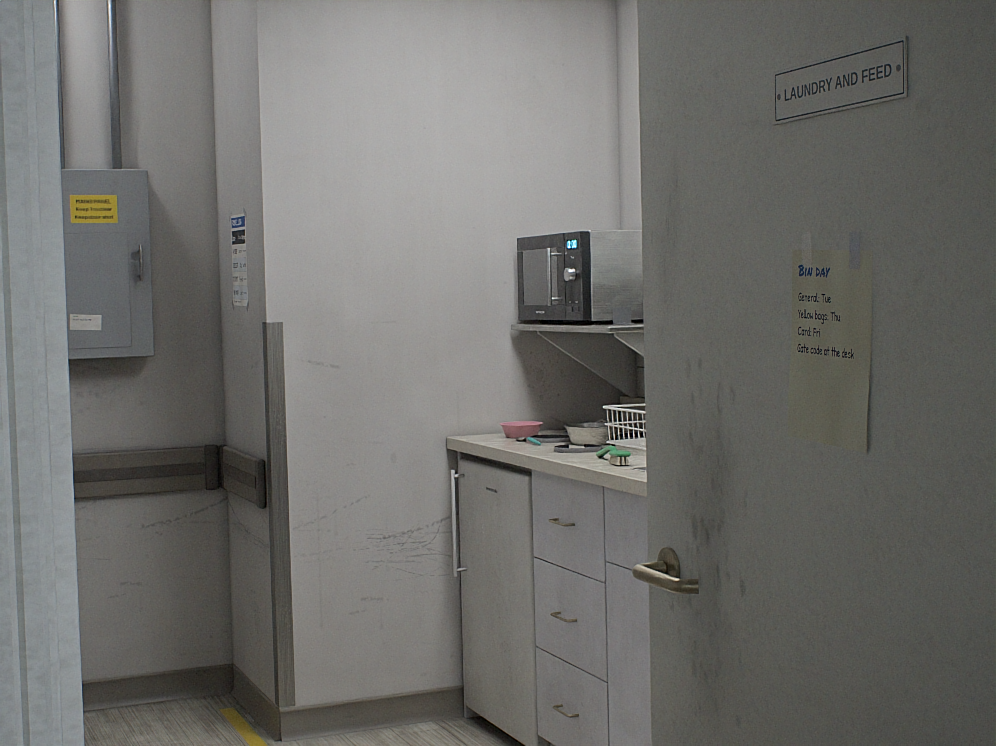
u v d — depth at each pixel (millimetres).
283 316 4517
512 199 4794
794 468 1662
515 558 4319
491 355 4788
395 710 4705
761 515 1732
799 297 1637
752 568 1755
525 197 4812
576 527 3929
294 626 4570
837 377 1575
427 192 4681
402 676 4714
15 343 677
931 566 1443
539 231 4836
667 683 1969
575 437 4359
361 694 4663
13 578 681
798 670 1672
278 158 4491
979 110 1351
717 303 1805
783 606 1696
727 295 1782
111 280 4845
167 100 4996
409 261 4667
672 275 1908
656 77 1925
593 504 3829
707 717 1872
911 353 1459
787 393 1669
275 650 4571
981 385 1365
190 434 5072
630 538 3646
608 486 3687
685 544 1907
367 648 4665
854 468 1556
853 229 1539
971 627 1392
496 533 4446
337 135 4560
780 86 1651
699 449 1862
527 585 4247
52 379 729
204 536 5105
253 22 4491
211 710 4926
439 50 4677
